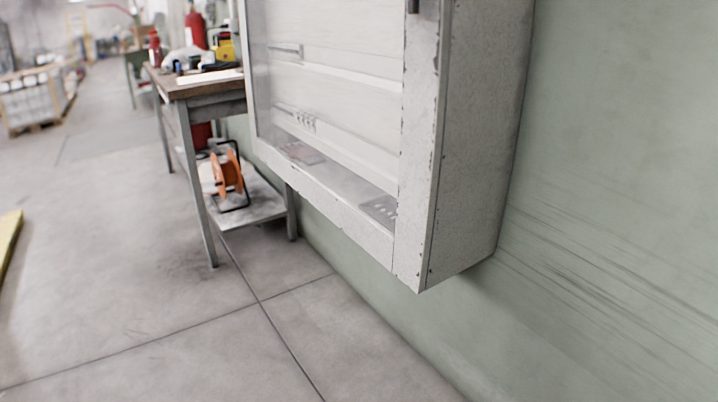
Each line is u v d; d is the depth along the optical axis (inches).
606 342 26.07
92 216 88.52
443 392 45.96
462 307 41.51
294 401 45.41
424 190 26.33
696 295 19.13
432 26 21.21
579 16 21.86
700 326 19.04
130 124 166.65
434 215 27.42
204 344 53.71
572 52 23.24
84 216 88.53
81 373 46.54
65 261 71.01
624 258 23.64
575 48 22.95
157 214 89.29
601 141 23.32
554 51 24.43
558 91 25.19
